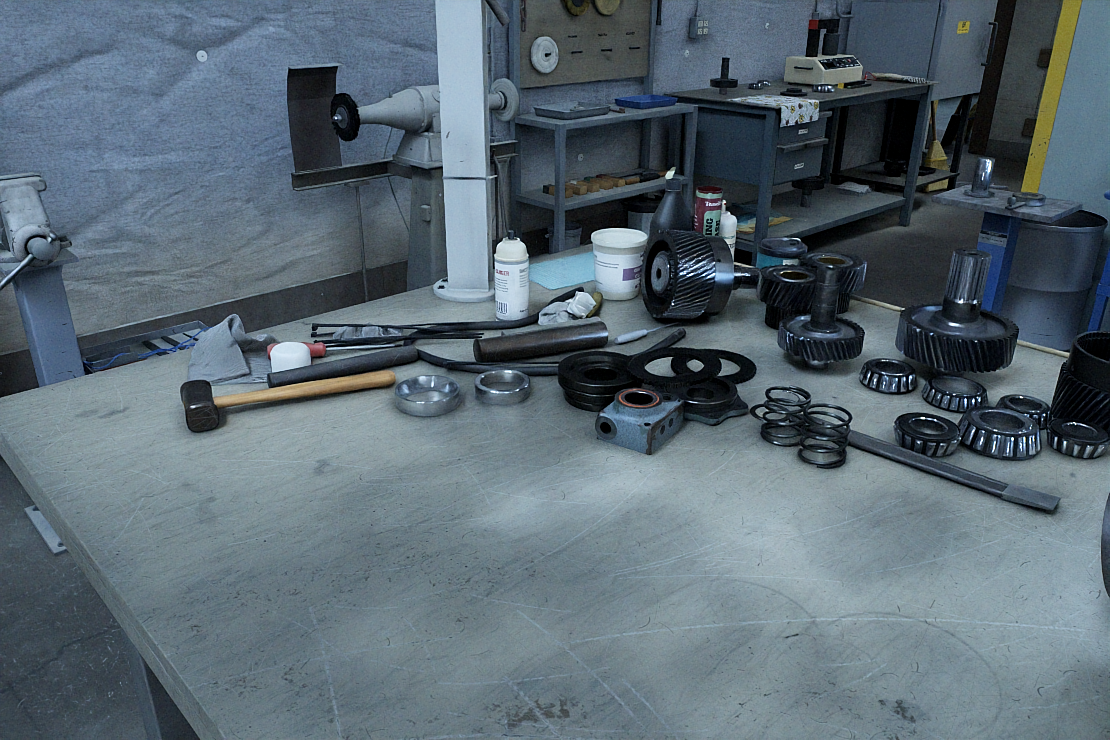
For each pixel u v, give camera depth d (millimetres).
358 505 1157
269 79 3295
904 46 5464
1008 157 7713
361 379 1462
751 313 1821
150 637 927
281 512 1141
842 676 879
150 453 1280
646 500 1171
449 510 1147
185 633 931
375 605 974
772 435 1307
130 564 1040
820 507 1158
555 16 4055
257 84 3271
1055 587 1008
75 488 1192
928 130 6972
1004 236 2845
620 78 4521
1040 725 822
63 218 2962
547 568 1036
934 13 5280
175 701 921
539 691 858
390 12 3541
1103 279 2847
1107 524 878
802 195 5321
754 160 4514
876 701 848
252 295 3496
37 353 2320
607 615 961
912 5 5361
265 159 3374
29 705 1922
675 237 1699
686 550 1070
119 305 3171
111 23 2889
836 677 877
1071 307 3126
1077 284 3091
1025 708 841
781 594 995
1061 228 3001
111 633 2133
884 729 817
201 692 855
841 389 1488
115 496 1174
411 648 912
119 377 1519
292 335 1699
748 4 5034
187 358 1596
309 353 1521
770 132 4340
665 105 4380
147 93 3020
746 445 1310
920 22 5354
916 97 5496
